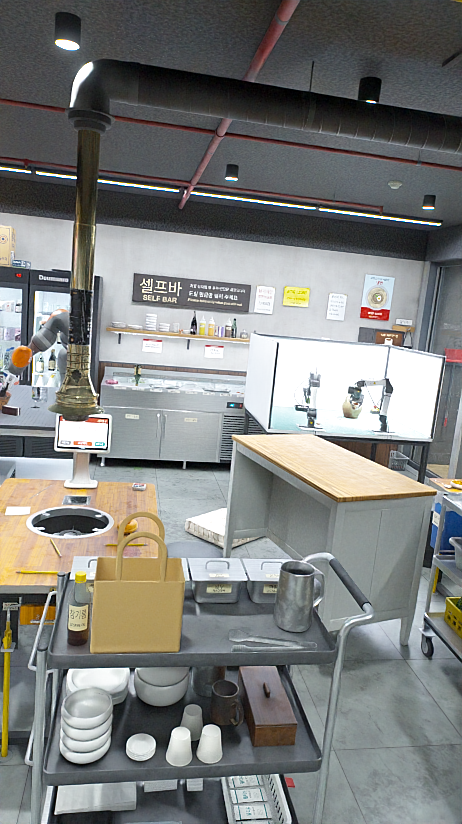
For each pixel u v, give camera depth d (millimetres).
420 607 3682
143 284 6370
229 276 6536
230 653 1502
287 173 4588
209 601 1786
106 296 6357
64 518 2832
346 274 6755
